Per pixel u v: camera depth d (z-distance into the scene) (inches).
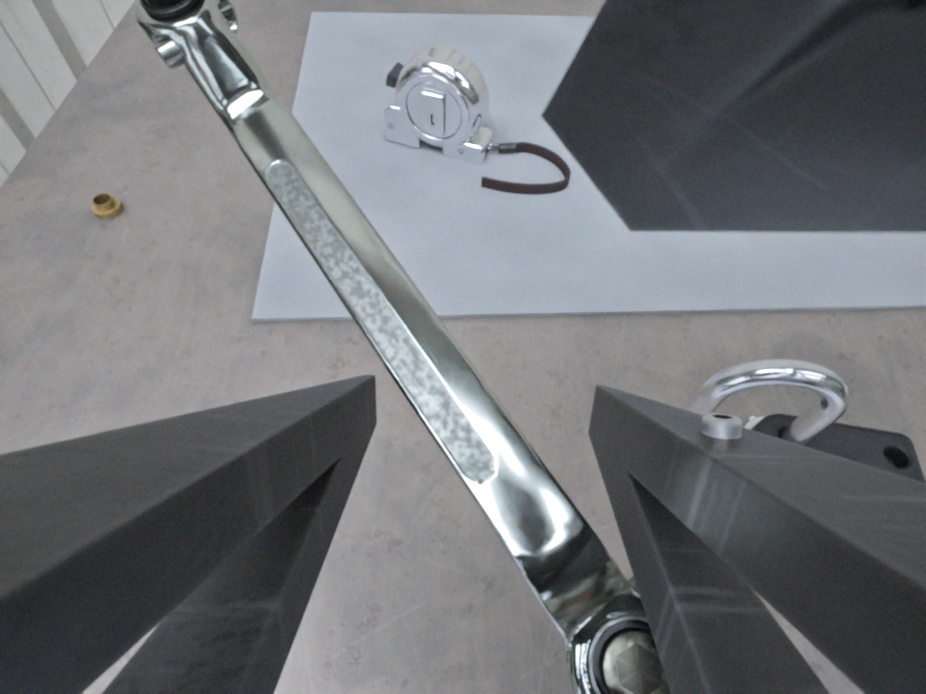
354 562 9.35
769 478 2.01
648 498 3.04
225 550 1.98
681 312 12.65
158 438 2.11
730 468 2.11
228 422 2.39
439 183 14.64
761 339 12.34
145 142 15.24
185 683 2.26
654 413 2.97
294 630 2.74
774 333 12.45
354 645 8.67
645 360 11.90
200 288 12.49
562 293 12.70
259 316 11.98
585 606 3.19
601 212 14.27
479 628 8.87
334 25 18.93
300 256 13.00
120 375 11.16
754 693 2.29
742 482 2.03
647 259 13.41
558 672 8.58
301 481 2.63
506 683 8.47
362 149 15.29
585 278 12.98
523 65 18.02
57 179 14.27
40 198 13.86
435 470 10.32
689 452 2.43
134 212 13.73
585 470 10.44
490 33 19.07
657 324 12.46
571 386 11.46
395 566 9.35
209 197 14.14
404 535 9.64
